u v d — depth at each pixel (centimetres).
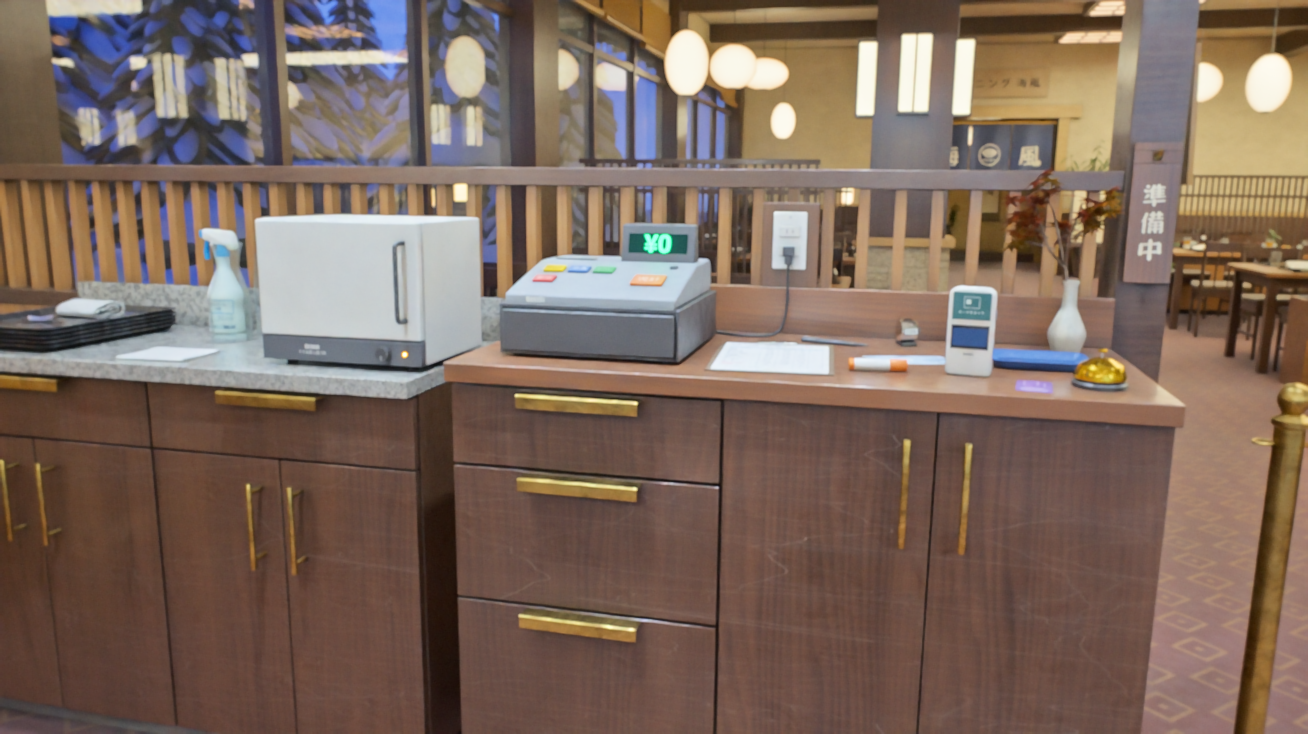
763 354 178.9
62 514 206.0
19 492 207.8
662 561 168.8
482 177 219.8
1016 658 156.7
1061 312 183.8
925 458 154.5
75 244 251.8
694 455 163.9
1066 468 149.6
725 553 165.7
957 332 161.1
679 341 167.8
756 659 167.8
